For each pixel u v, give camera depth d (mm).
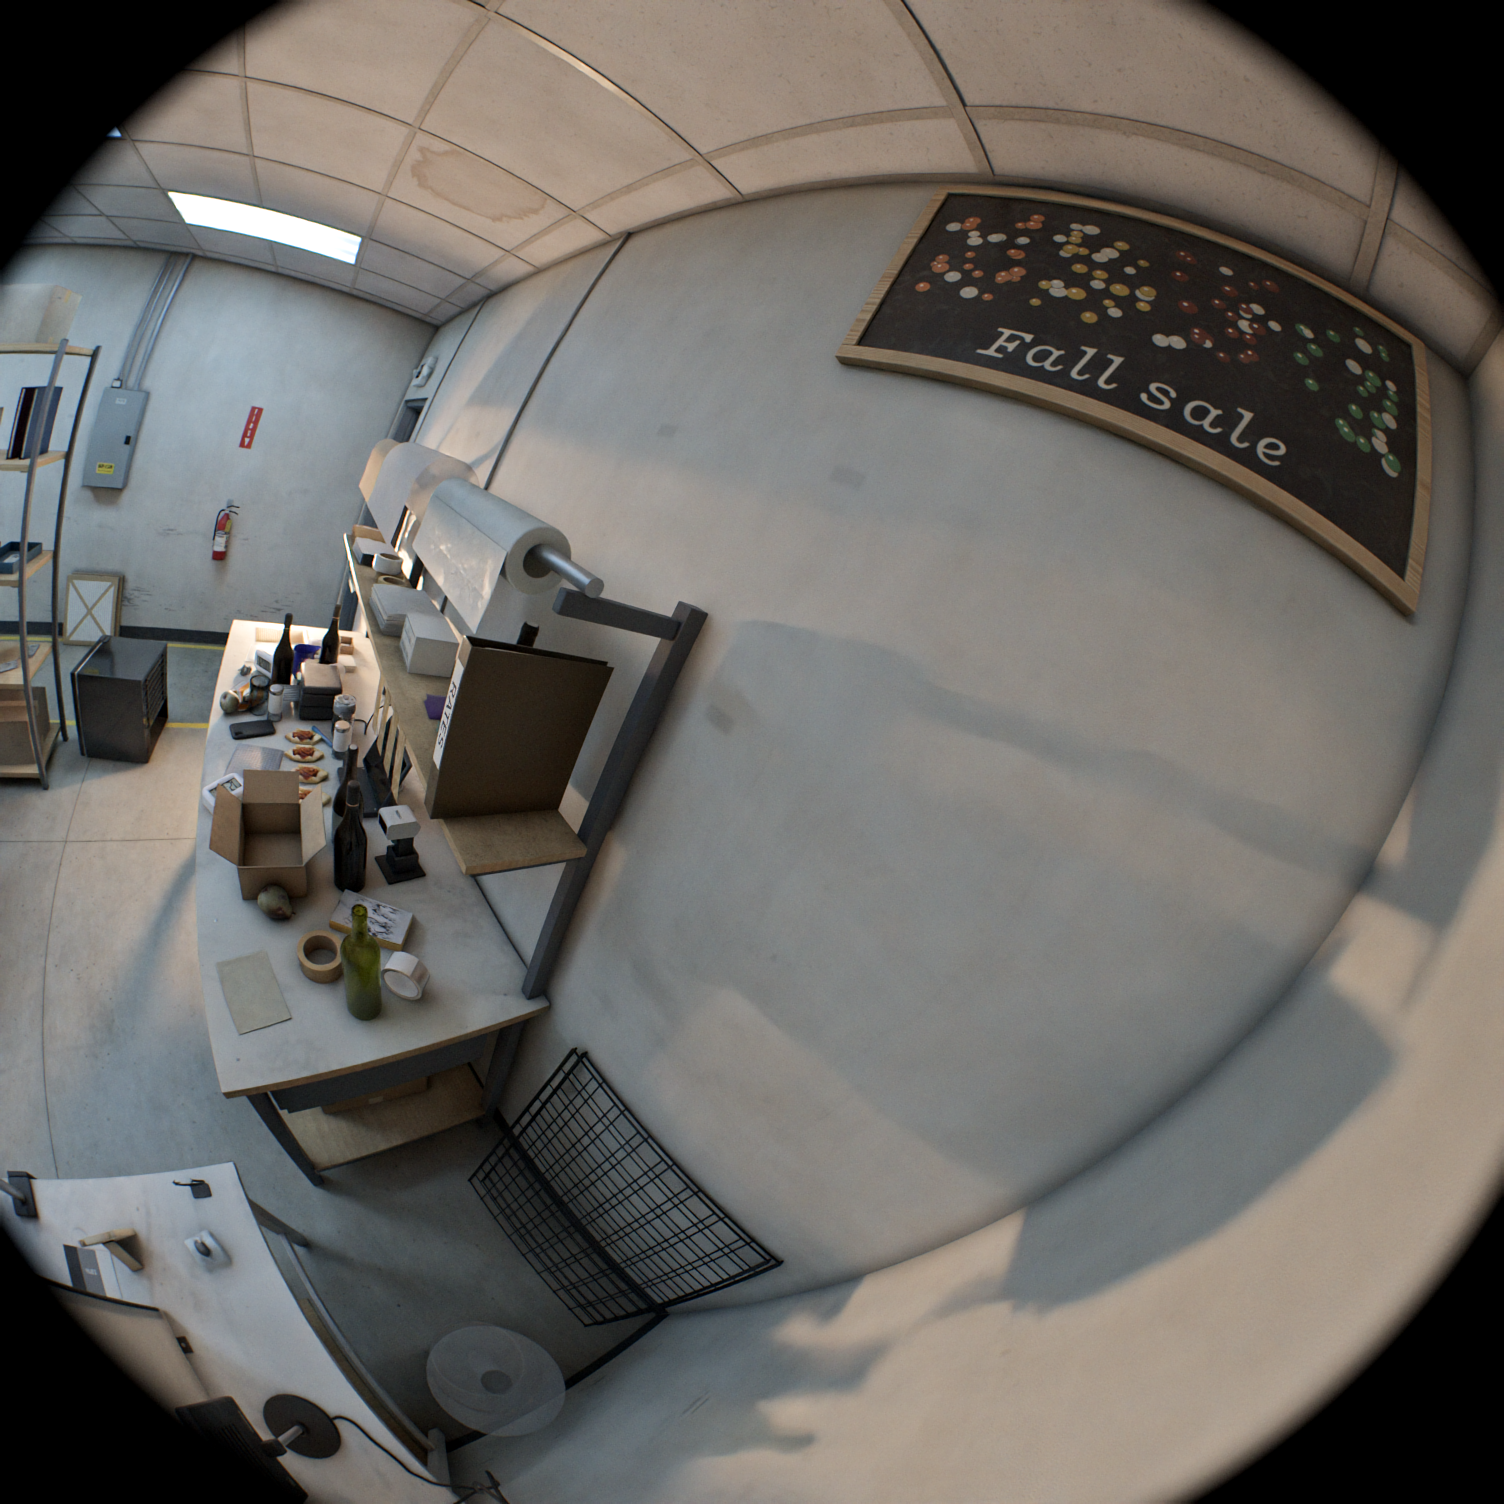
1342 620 237
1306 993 228
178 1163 399
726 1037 682
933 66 176
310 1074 514
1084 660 423
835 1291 508
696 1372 413
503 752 680
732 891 677
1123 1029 373
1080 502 412
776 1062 629
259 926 663
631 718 723
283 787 854
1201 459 307
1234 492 302
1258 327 214
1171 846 365
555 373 1049
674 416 764
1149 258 275
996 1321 224
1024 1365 141
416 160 499
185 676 1884
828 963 588
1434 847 124
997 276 409
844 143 414
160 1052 611
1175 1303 98
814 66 237
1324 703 259
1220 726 336
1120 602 397
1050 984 430
